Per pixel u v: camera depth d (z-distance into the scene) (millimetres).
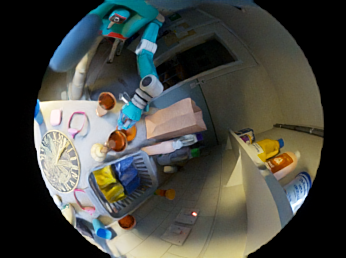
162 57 1620
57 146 95
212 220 190
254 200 114
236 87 1078
